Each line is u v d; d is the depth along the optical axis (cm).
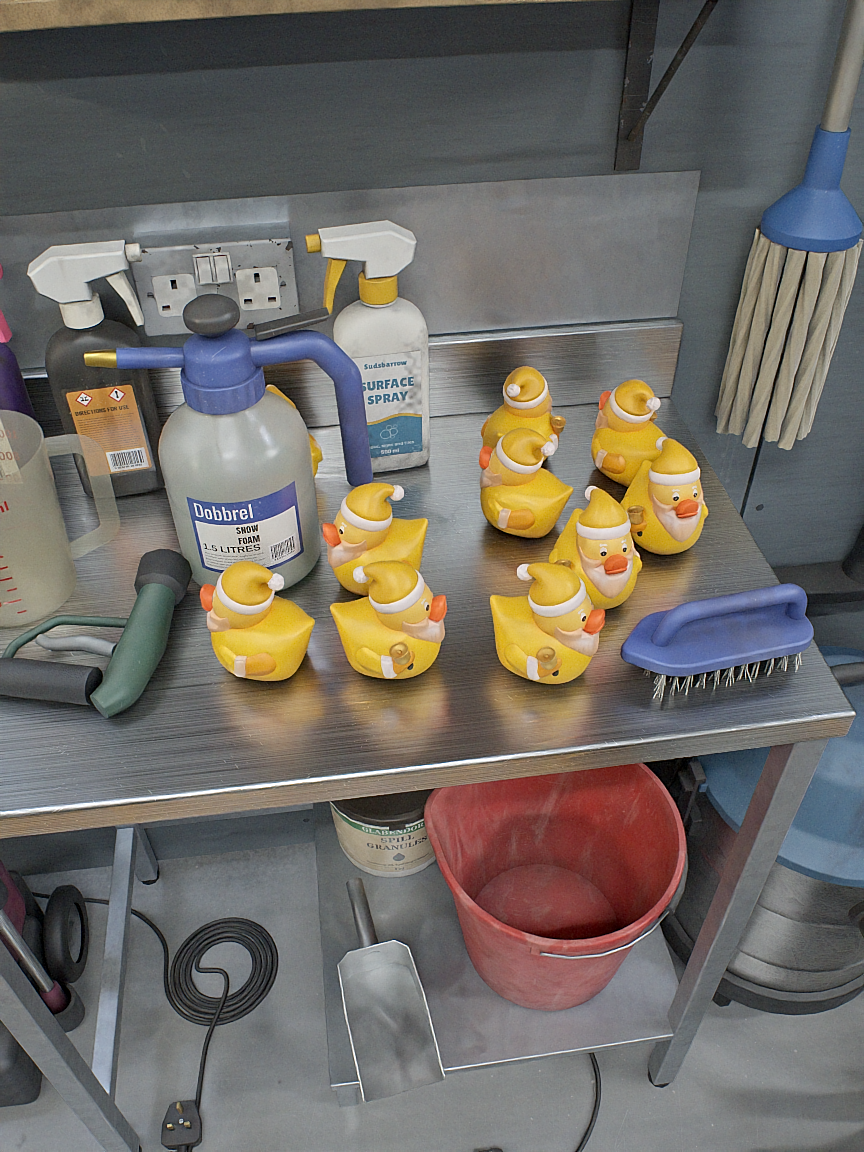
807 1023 135.5
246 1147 124.6
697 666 72.2
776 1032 134.7
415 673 74.5
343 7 60.6
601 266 95.7
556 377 102.2
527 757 70.9
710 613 72.1
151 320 88.2
